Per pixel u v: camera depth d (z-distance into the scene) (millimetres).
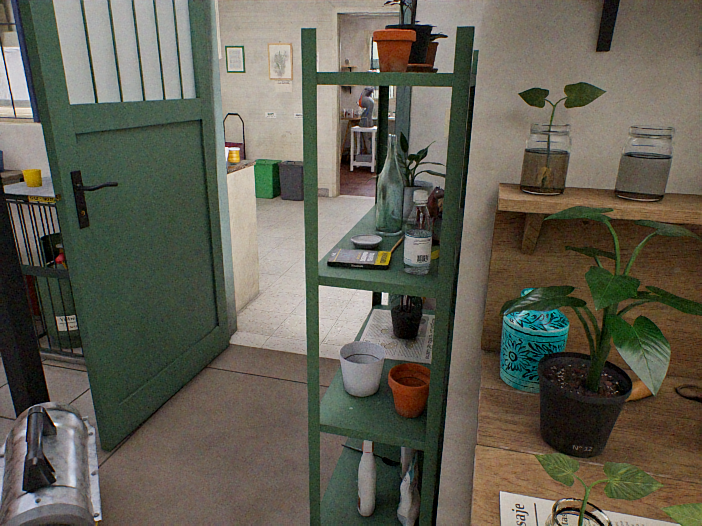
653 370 555
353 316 3155
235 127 6379
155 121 2011
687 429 770
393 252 1352
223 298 2662
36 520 1288
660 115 817
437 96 2119
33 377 1779
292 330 2969
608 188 871
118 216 1897
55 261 2421
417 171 2240
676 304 587
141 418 2141
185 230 2300
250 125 6320
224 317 2694
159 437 2074
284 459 1963
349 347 1500
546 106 854
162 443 2040
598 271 596
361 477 1447
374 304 2037
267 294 3459
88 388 2393
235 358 2665
